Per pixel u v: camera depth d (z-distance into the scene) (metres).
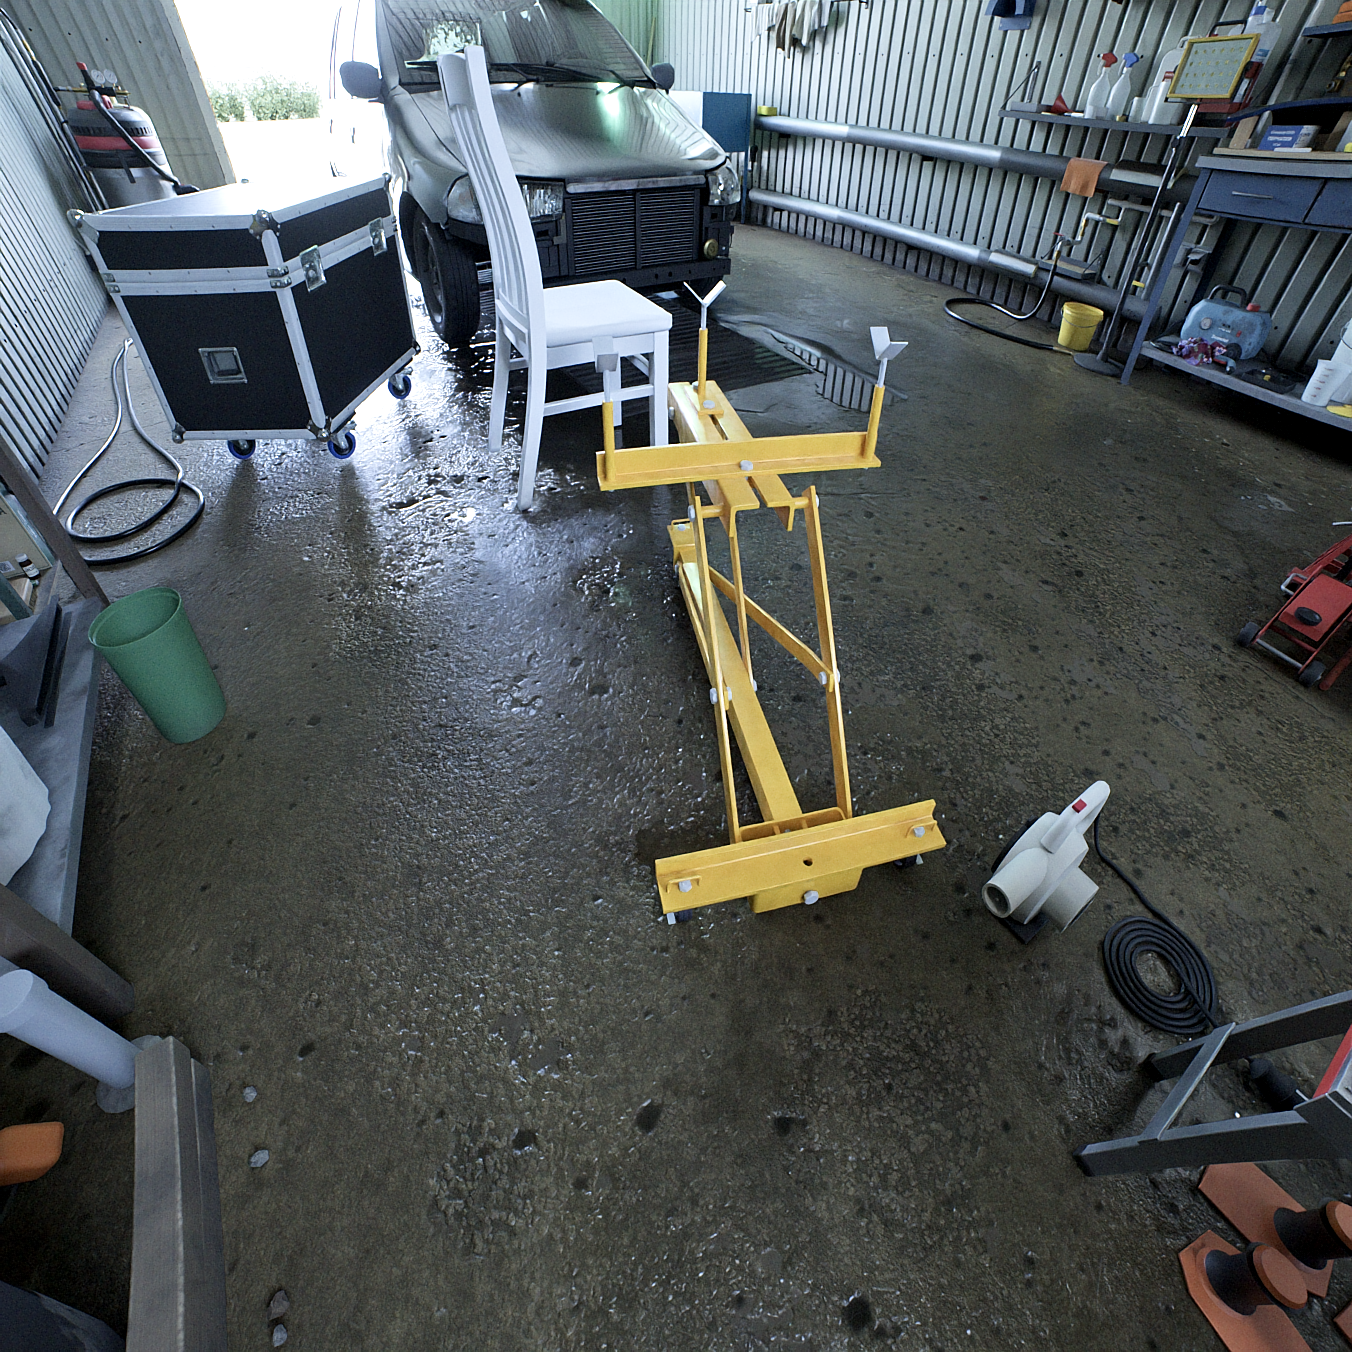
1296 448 2.595
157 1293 0.616
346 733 1.318
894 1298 0.708
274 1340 0.655
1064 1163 0.804
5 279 2.418
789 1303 0.705
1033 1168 0.802
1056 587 1.746
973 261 3.899
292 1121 0.818
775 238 5.125
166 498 2.014
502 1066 0.892
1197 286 2.994
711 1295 0.711
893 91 4.064
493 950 1.014
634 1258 0.736
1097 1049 0.908
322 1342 0.664
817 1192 0.790
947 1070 0.896
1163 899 1.083
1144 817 1.208
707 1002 0.968
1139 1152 0.700
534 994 0.969
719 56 5.275
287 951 0.989
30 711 1.037
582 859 1.137
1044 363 3.157
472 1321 0.684
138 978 0.938
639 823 1.192
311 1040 0.896
